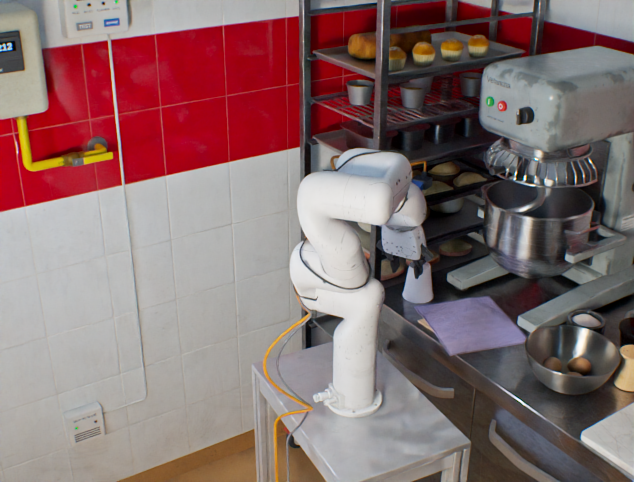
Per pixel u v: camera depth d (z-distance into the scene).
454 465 1.724
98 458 2.558
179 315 2.526
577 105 1.771
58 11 1.987
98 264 2.309
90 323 2.365
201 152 2.356
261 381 1.936
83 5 1.960
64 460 2.490
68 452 2.488
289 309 2.761
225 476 2.765
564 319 1.985
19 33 1.785
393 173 1.496
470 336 1.954
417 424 1.770
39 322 2.274
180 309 2.520
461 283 2.131
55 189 2.156
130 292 2.400
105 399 2.490
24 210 2.131
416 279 2.087
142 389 2.552
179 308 2.516
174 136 2.290
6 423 2.332
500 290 2.165
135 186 2.282
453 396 1.965
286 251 2.662
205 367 2.657
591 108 1.801
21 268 2.185
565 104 1.750
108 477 2.607
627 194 2.025
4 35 1.769
